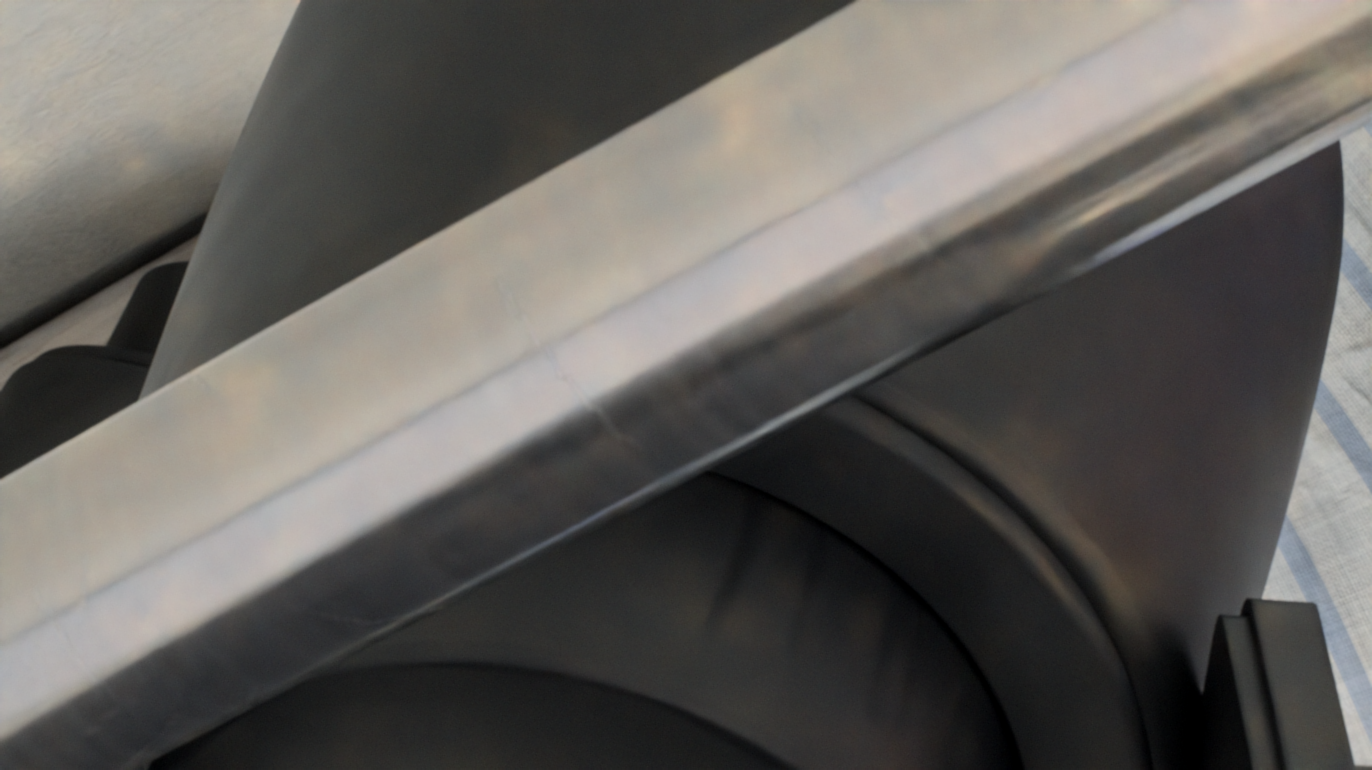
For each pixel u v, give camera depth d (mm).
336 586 177
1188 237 299
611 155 173
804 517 270
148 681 180
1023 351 275
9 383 626
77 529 179
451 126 285
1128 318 287
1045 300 280
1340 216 341
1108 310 285
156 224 679
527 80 287
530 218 174
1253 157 166
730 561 263
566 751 255
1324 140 167
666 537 263
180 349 289
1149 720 277
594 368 171
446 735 256
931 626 272
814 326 169
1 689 181
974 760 270
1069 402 276
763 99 169
